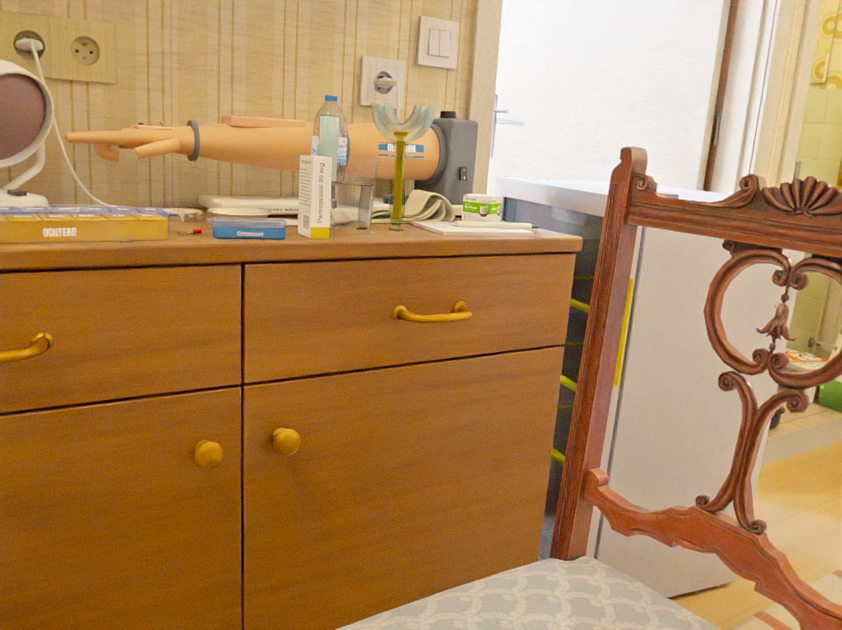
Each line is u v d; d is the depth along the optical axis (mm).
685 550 1461
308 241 822
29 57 948
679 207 757
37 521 734
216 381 802
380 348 908
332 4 1146
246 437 839
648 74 1975
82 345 716
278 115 1144
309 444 887
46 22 936
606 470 1318
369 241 861
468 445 1030
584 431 822
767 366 689
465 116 1332
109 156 938
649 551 1420
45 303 688
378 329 900
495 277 980
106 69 989
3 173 960
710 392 1367
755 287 1341
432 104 1289
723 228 723
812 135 3079
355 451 927
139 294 734
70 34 955
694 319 1303
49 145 982
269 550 894
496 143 2445
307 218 842
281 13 1107
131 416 760
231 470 839
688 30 1870
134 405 759
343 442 913
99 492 761
